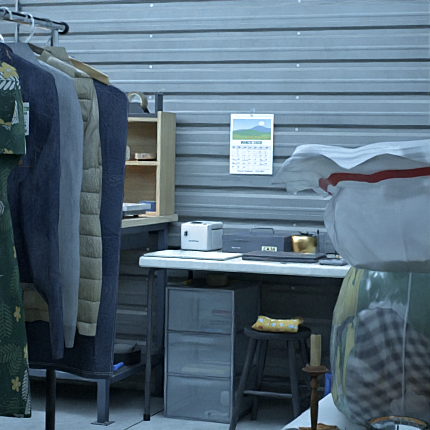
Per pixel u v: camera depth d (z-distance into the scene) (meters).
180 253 5.264
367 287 1.990
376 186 1.958
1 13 3.396
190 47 5.733
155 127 5.768
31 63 3.269
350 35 5.465
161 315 5.749
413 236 1.904
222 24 5.670
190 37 5.752
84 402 5.598
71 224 3.372
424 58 5.338
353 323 2.010
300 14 5.531
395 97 5.410
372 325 1.963
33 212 3.264
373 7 5.408
